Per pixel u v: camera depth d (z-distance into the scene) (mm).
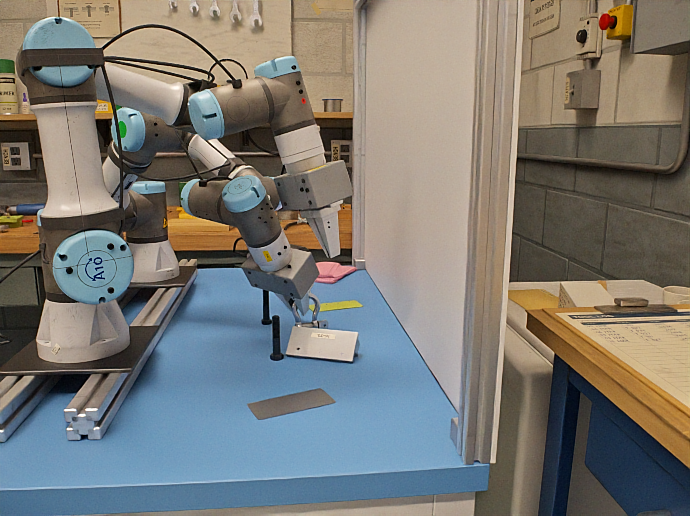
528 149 2053
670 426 437
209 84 764
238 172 985
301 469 608
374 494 610
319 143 797
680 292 991
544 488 741
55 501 571
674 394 475
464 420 611
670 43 1082
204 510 602
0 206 1934
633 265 1403
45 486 569
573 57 1692
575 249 1710
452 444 658
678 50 1149
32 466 604
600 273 1568
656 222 1306
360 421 713
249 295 1277
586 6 1604
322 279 1383
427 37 841
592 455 637
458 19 693
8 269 1591
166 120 806
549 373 798
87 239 646
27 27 2065
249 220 843
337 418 720
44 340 792
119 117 959
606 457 606
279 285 932
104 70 630
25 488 565
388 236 1191
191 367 877
